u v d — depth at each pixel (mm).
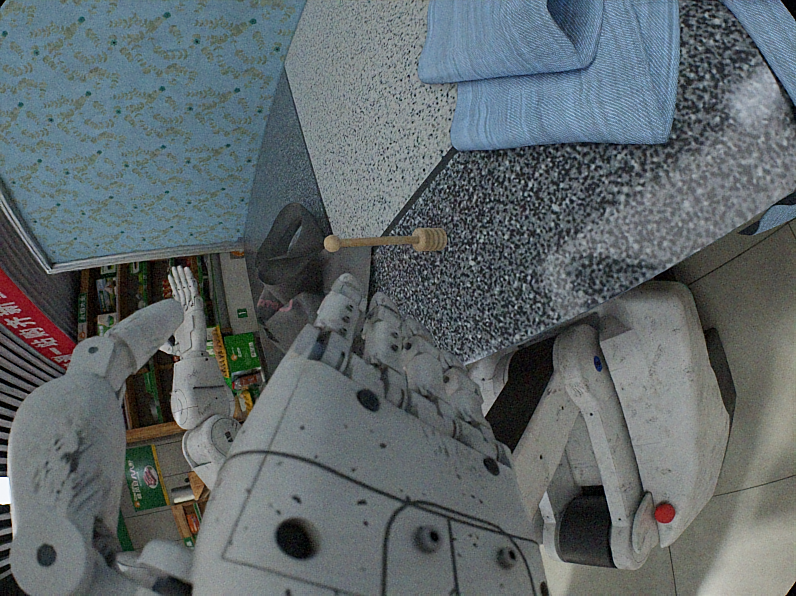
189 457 432
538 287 207
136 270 3609
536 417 415
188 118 630
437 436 73
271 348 976
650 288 436
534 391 466
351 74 369
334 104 418
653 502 398
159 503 2816
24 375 1628
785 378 377
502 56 161
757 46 58
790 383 364
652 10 96
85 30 298
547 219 193
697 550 506
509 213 217
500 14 139
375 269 381
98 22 302
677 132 113
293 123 574
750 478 422
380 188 349
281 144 653
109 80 426
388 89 309
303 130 530
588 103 134
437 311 299
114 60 395
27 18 187
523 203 206
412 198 306
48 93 349
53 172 517
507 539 54
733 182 95
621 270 157
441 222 277
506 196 217
